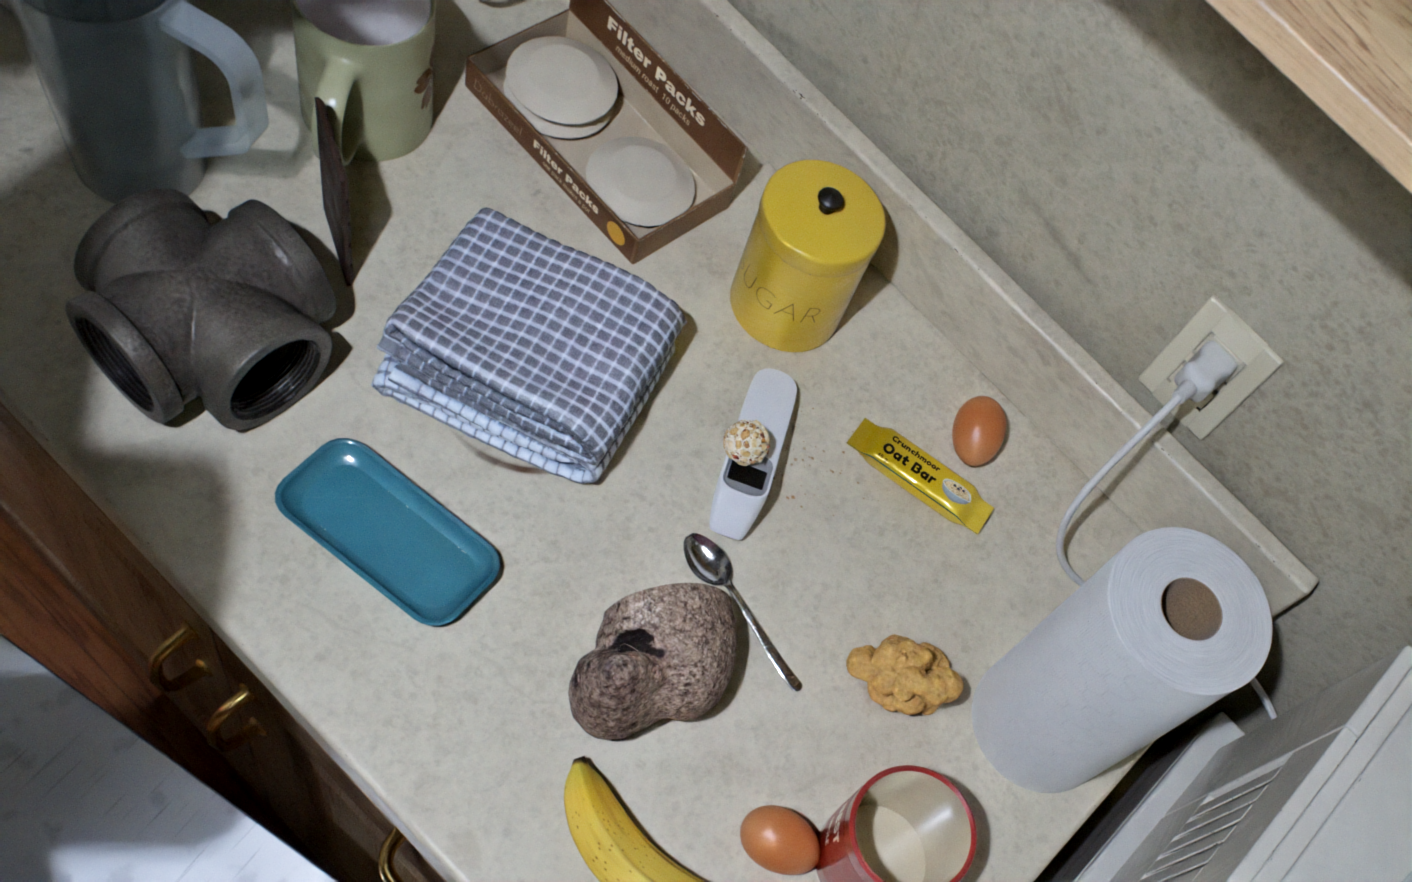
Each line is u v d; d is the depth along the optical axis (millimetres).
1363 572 1054
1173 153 938
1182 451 1073
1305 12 605
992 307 1098
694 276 1112
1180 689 821
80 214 979
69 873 972
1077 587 1104
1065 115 980
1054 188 1028
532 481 1002
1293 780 877
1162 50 895
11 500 1494
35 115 998
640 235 1110
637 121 1153
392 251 1041
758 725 980
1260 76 859
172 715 1721
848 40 1078
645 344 997
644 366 994
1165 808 1119
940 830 943
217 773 1710
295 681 899
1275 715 1120
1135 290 1036
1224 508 1064
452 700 924
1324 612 1109
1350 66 600
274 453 953
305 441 963
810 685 1004
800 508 1058
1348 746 877
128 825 995
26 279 950
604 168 1103
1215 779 1055
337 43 956
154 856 992
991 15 970
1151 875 971
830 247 1006
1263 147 888
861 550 1060
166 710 1721
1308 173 878
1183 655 830
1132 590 838
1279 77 851
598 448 959
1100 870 1081
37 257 958
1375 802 867
